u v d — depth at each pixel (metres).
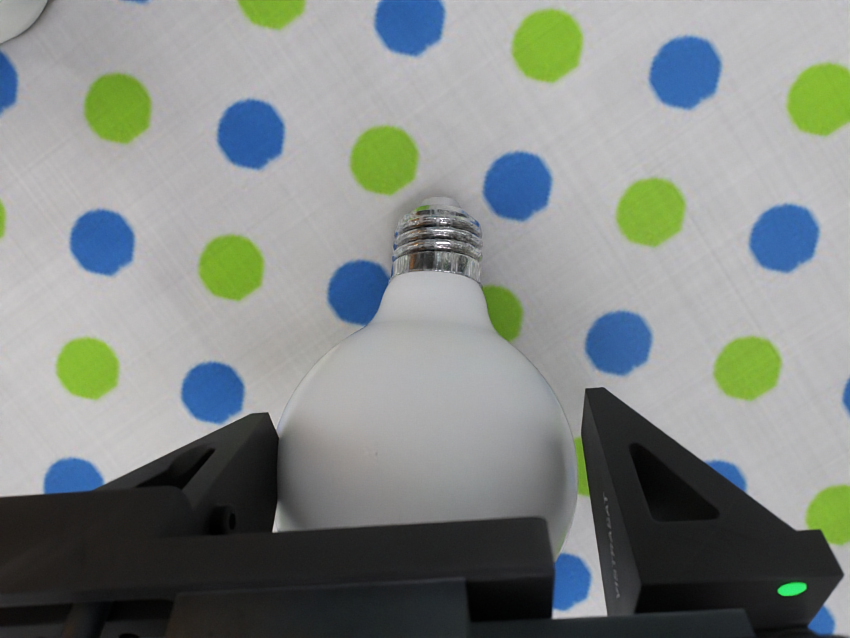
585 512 0.207
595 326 0.198
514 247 0.195
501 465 0.129
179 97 0.191
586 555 0.209
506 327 0.199
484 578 0.083
